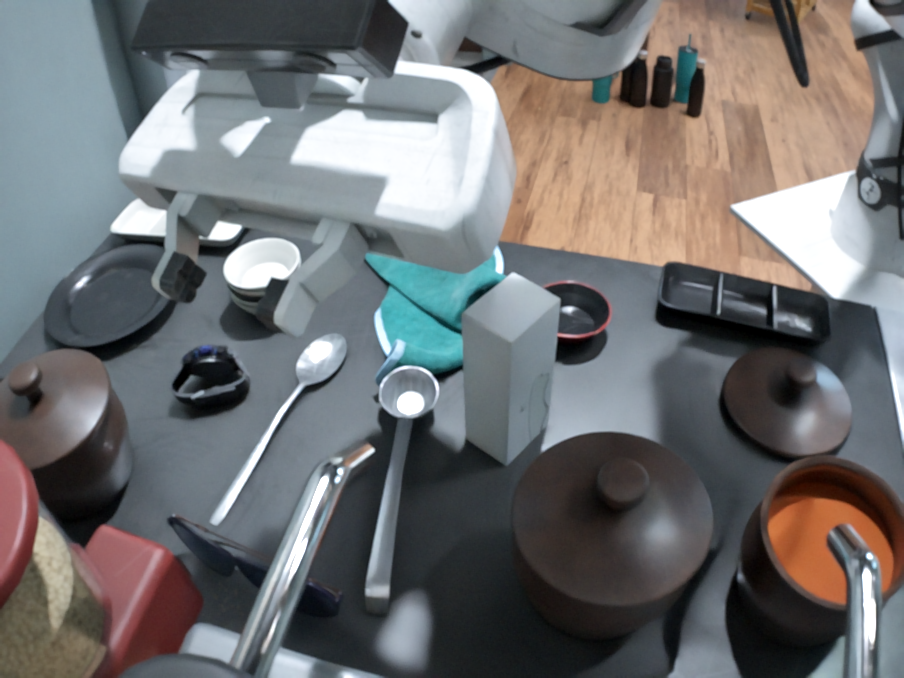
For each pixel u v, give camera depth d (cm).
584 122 277.3
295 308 27.6
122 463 52.1
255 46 24.4
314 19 23.4
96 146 77.6
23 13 59.4
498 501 52.6
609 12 31.7
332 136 29.0
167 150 31.7
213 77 33.0
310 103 30.5
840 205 95.0
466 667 43.3
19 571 18.7
